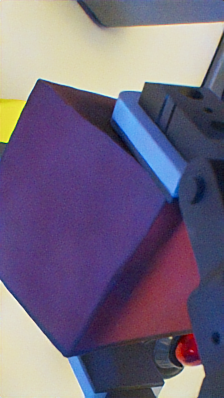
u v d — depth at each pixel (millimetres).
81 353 168
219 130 135
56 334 166
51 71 355
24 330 401
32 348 412
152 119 144
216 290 111
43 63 349
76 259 159
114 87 396
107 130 153
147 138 139
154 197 142
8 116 298
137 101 150
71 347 163
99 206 152
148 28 403
